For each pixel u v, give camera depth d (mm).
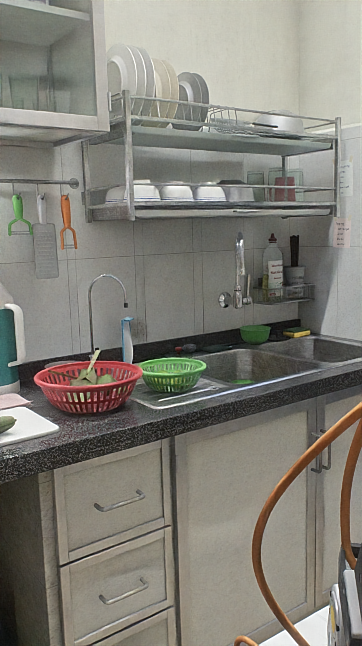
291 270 2361
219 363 2109
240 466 1605
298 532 1780
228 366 2135
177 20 2015
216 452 1547
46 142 1761
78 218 1872
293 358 1983
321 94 2295
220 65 2142
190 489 1509
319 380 1713
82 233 1886
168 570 1489
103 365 1635
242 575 1658
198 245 2163
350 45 2163
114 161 1923
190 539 1529
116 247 1964
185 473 1485
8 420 1286
